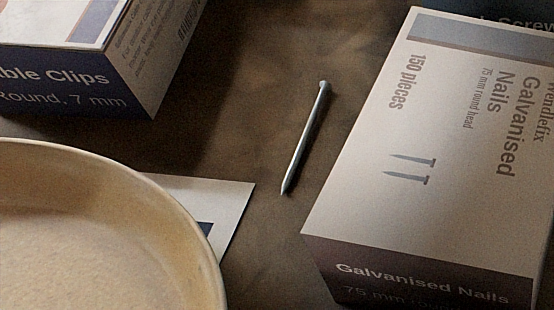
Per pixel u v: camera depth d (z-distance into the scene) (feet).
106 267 0.948
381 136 0.889
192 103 1.159
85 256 0.956
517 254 0.796
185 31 1.231
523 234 0.813
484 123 0.915
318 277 0.982
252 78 1.202
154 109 1.136
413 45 0.995
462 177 0.858
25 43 0.996
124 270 0.947
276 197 1.059
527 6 1.119
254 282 0.972
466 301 0.872
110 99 1.090
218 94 1.176
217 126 1.134
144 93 1.107
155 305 0.920
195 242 0.911
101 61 1.021
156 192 0.937
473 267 0.785
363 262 0.831
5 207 0.993
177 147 1.103
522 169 0.872
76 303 0.916
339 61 1.244
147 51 1.114
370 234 0.799
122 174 0.956
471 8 1.123
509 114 0.928
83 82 1.058
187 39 1.238
